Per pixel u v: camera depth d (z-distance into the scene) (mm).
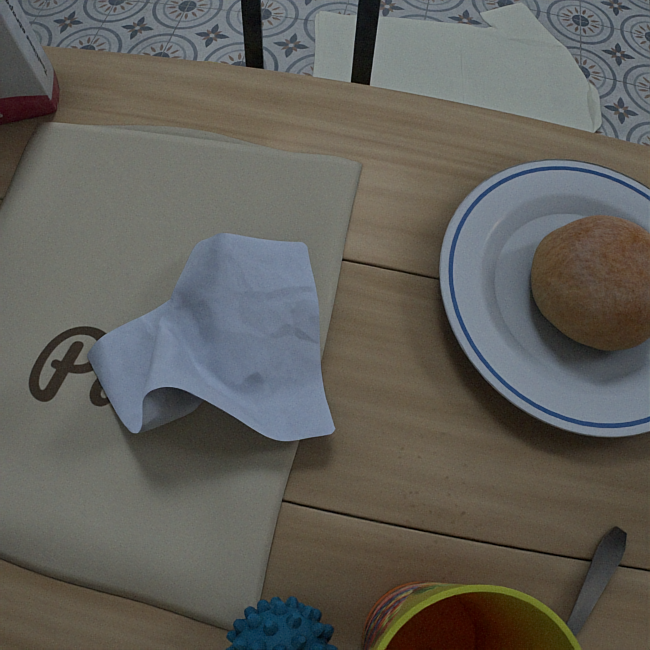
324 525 314
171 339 325
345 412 336
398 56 1416
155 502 315
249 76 427
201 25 1466
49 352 344
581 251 315
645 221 368
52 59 438
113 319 355
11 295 360
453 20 1477
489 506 317
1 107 396
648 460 325
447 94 1370
